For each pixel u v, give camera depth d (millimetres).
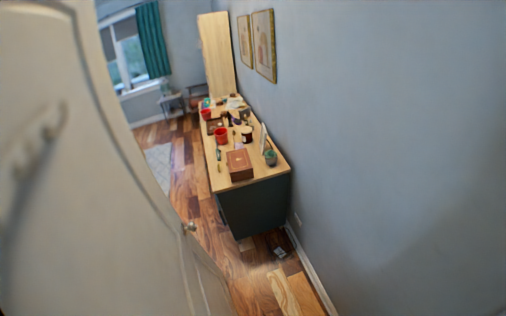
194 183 2290
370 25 376
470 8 106
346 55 512
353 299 756
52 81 163
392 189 469
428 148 328
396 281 455
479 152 192
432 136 311
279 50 947
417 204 380
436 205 317
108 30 2321
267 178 1169
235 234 1479
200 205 2023
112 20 2182
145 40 2613
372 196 564
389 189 482
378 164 513
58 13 134
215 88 2199
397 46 328
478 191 197
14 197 63
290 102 1016
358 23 411
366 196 596
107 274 203
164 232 579
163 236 555
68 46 196
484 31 103
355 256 714
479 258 162
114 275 221
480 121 180
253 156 1304
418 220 377
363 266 657
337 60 561
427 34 237
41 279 62
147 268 355
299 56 780
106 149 354
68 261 129
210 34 1795
